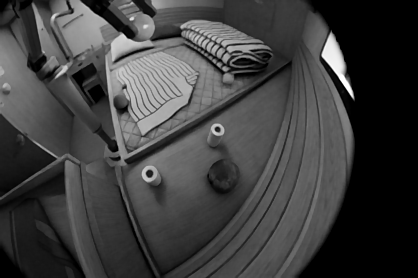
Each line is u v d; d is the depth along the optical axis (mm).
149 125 467
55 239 105
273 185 176
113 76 763
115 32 1364
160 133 453
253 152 351
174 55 783
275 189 157
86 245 104
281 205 106
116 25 147
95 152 1318
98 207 193
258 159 332
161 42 1006
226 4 1034
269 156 334
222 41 474
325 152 55
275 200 132
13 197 153
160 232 278
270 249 59
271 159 297
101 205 207
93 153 1315
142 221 303
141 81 631
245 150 362
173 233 271
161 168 388
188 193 331
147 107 522
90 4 106
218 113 466
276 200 129
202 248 231
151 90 582
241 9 890
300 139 152
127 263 149
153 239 268
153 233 278
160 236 271
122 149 508
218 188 292
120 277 104
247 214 194
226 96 502
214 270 106
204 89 541
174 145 425
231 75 487
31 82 825
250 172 318
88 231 128
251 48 450
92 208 174
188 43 808
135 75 681
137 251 212
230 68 535
